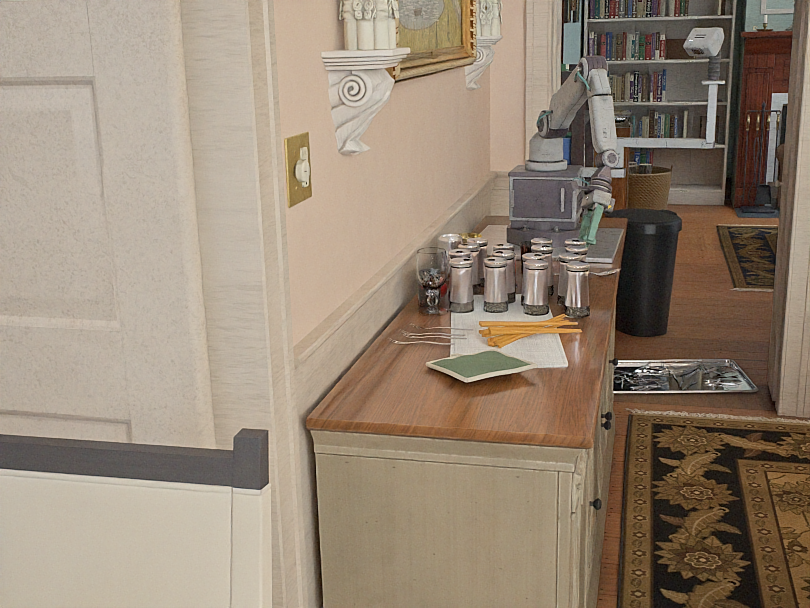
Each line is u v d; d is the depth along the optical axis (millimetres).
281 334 1637
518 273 2710
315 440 1780
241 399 1620
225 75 1482
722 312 5071
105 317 1604
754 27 7472
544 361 1990
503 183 3755
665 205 7409
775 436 3532
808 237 3552
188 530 1230
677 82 8096
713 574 2666
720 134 8123
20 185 1571
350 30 1863
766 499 3073
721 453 3407
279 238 1600
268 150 1551
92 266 1579
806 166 3493
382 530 1801
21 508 1279
